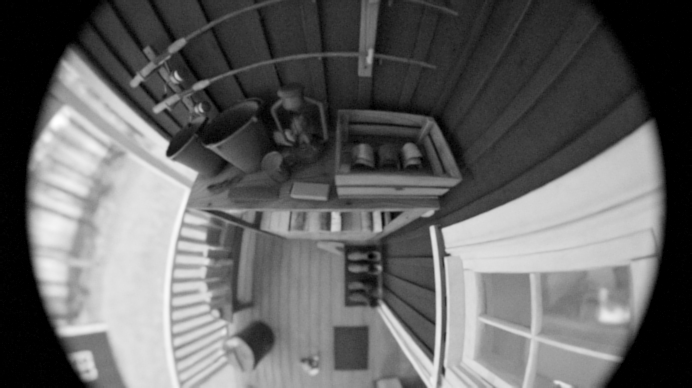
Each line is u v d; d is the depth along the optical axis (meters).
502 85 0.189
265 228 1.027
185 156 0.333
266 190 0.459
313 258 1.558
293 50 0.292
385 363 1.052
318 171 0.500
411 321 0.684
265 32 0.223
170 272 0.627
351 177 0.337
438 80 0.362
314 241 1.633
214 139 0.374
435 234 0.529
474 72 0.258
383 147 0.473
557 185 0.108
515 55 0.120
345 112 0.427
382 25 0.229
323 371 1.021
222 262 1.002
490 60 0.181
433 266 0.544
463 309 0.347
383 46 0.287
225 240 1.074
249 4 0.135
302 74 0.373
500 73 0.180
